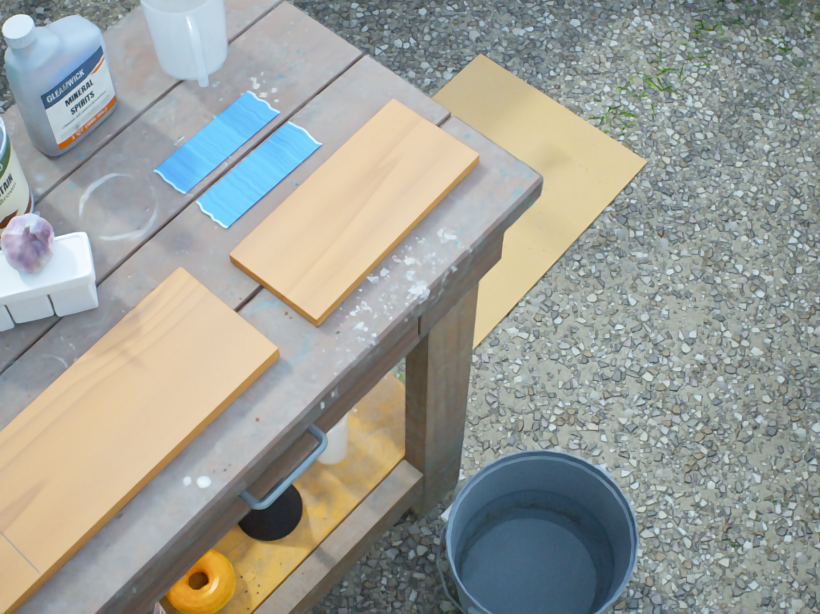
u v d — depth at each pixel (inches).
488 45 99.06
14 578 43.83
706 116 95.92
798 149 94.55
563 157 93.56
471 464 81.72
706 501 80.46
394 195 52.37
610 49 99.07
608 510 72.56
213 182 53.50
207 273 51.17
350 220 51.75
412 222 51.78
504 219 52.86
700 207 91.73
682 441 82.57
